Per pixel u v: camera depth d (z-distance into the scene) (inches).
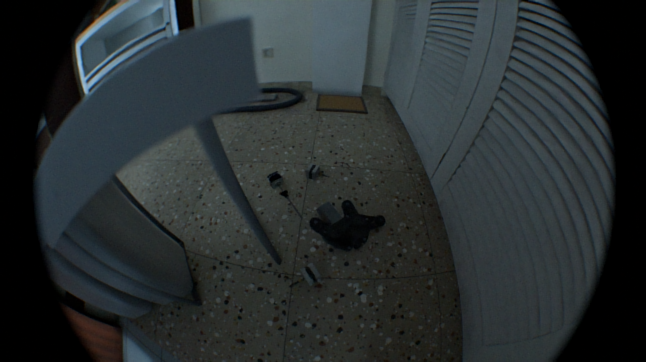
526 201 6.69
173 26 21.41
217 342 10.55
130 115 2.93
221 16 28.46
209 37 3.31
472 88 11.83
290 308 14.06
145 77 2.69
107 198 5.71
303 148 29.14
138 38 13.87
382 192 23.54
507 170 8.76
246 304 13.84
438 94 18.78
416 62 23.05
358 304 14.46
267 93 45.96
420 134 24.25
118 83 2.05
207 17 27.63
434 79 18.84
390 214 21.28
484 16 6.42
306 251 18.07
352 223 14.73
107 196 5.76
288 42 36.62
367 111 37.90
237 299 14.04
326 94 43.71
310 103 40.84
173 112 4.04
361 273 16.57
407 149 30.15
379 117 37.45
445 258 17.07
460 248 13.59
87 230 3.07
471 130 12.98
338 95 43.51
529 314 3.45
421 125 24.43
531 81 4.97
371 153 28.84
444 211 17.45
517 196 7.76
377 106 41.41
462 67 12.82
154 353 6.62
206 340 10.38
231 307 13.38
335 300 14.75
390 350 11.04
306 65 41.67
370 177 25.29
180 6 46.57
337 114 37.30
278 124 34.15
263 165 26.34
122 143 3.11
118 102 2.37
